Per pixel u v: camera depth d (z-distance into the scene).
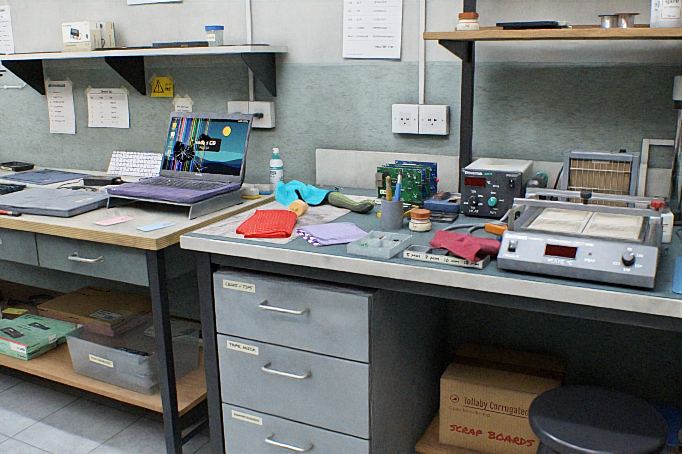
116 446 2.060
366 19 1.971
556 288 1.186
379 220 1.666
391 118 2.015
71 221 1.784
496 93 1.858
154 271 1.674
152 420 2.212
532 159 1.857
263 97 2.197
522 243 1.245
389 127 2.025
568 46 1.745
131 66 2.314
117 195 1.900
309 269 1.454
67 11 2.494
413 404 1.748
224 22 2.197
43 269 2.903
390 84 1.991
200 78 2.292
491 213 1.656
